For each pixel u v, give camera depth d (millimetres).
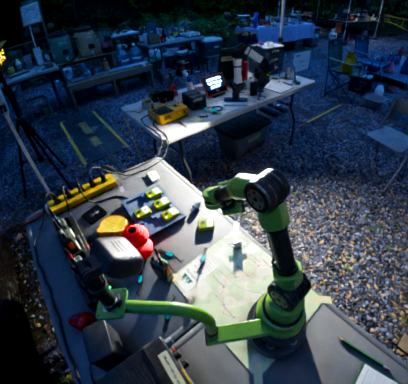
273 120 3435
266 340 617
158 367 522
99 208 1097
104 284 413
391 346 1244
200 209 1105
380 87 4043
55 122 3482
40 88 4843
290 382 600
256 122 2705
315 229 1934
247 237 983
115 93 4152
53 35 3252
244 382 603
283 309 526
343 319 729
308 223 1986
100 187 1169
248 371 625
